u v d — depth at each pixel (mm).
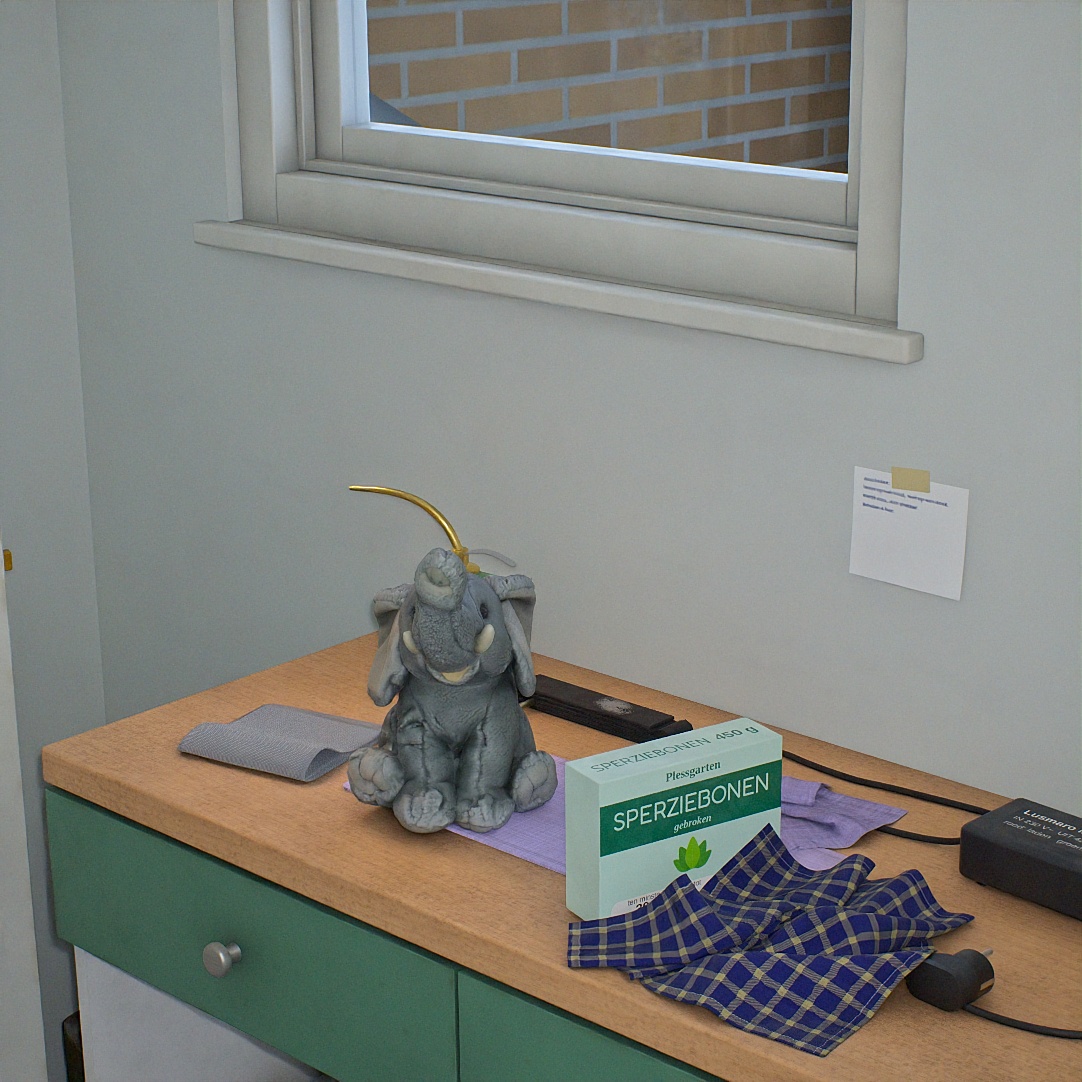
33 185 2729
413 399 2433
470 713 1950
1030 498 1939
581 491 2296
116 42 2640
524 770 1961
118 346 2769
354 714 2226
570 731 2179
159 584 2821
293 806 2017
